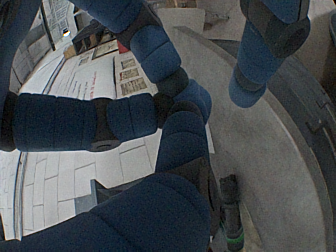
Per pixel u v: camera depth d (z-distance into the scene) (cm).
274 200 9.8
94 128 5.1
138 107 5.9
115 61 167.9
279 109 9.3
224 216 23.0
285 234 7.2
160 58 5.4
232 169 18.2
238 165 16.5
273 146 9.8
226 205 16.3
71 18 288.3
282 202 8.6
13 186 59.8
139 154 86.0
